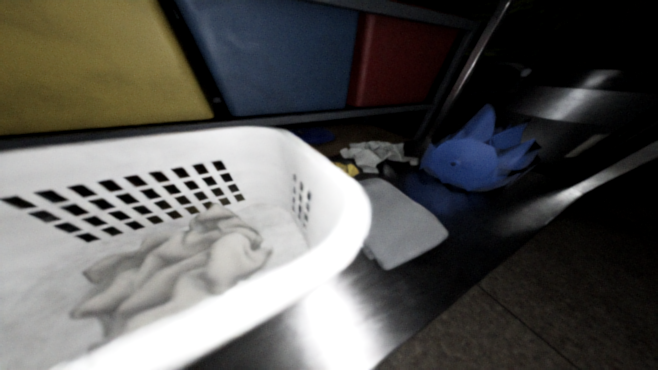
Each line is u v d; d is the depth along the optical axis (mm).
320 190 241
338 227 155
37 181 254
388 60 643
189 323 85
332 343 247
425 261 355
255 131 349
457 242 396
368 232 353
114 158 280
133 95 420
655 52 5236
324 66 561
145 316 214
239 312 90
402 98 819
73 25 318
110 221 329
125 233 355
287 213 454
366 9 470
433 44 675
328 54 540
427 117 960
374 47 585
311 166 245
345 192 177
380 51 604
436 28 631
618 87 520
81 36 330
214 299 257
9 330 246
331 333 256
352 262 349
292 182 350
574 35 2569
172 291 251
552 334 393
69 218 297
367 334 256
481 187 539
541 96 648
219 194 516
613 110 561
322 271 109
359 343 247
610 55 2665
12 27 295
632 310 437
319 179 233
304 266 111
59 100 376
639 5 2663
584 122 604
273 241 381
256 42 445
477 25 662
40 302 275
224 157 361
